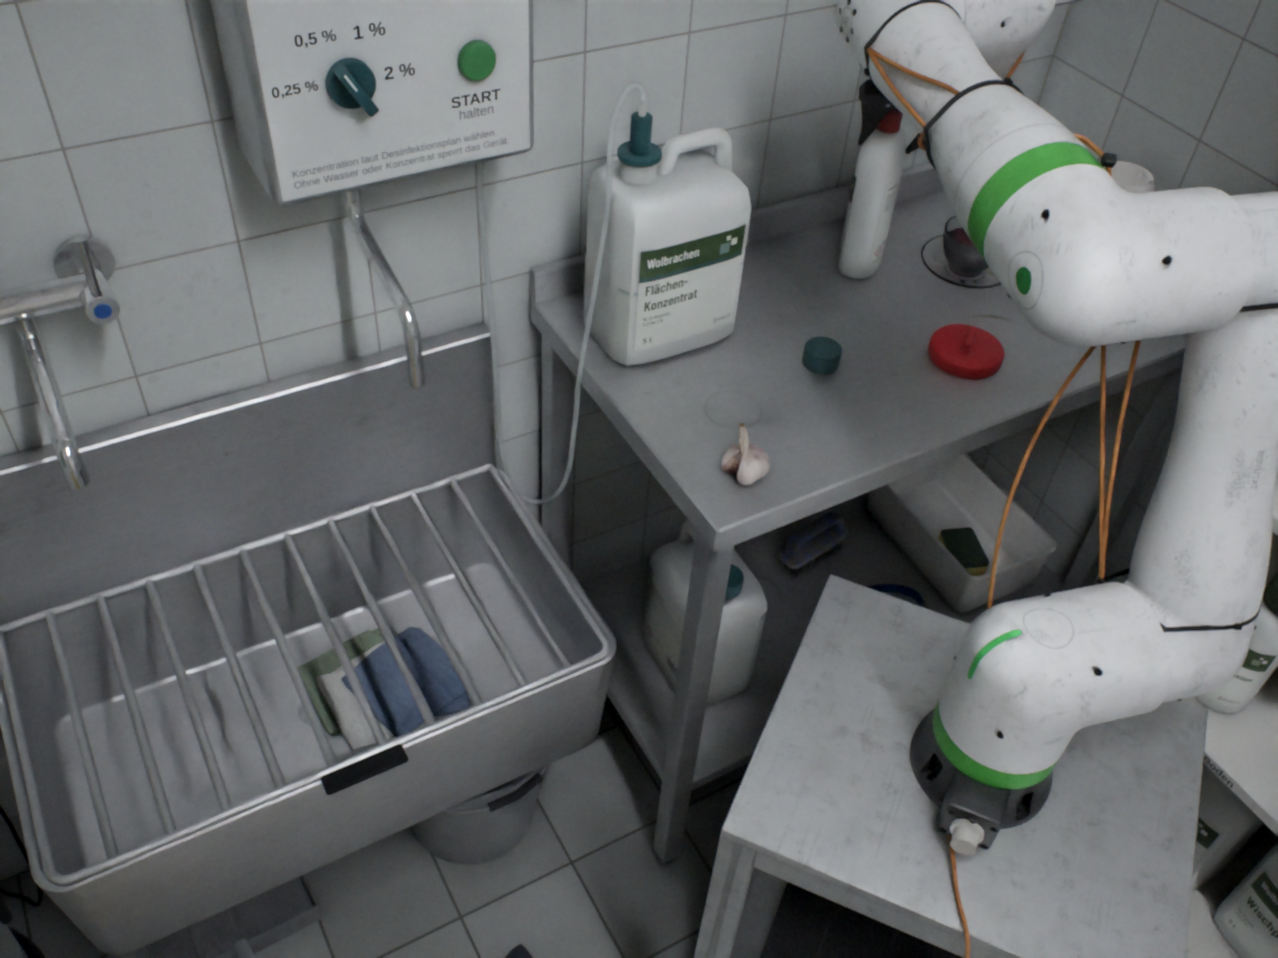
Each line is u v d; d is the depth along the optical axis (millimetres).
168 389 1411
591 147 1497
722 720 1875
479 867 1905
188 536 1535
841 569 2126
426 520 1627
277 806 1325
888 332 1598
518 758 1548
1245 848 1905
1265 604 1490
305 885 1851
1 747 1635
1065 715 1104
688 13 1440
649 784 2035
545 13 1341
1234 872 1872
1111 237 916
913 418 1469
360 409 1543
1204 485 1078
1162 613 1136
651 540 2146
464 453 1698
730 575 1739
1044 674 1086
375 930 1820
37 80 1114
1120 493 1913
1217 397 1040
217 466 1484
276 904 1837
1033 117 1015
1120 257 912
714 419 1445
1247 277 943
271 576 1641
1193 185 1688
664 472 1387
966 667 1141
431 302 1529
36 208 1192
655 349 1498
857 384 1512
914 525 2095
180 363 1396
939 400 1498
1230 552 1088
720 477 1370
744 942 1689
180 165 1239
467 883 1884
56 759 1543
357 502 1652
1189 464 1084
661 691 1908
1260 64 1542
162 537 1514
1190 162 1680
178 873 1317
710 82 1527
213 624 1640
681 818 1830
